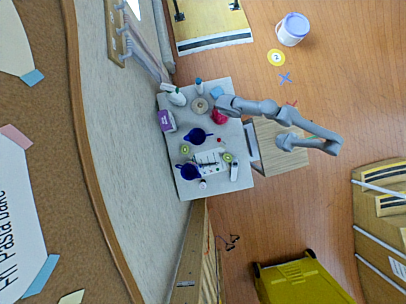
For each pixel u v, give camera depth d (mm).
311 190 1650
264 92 1634
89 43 363
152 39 1141
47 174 199
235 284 1755
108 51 455
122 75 553
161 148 869
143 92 755
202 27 1599
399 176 1430
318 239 1668
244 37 1600
